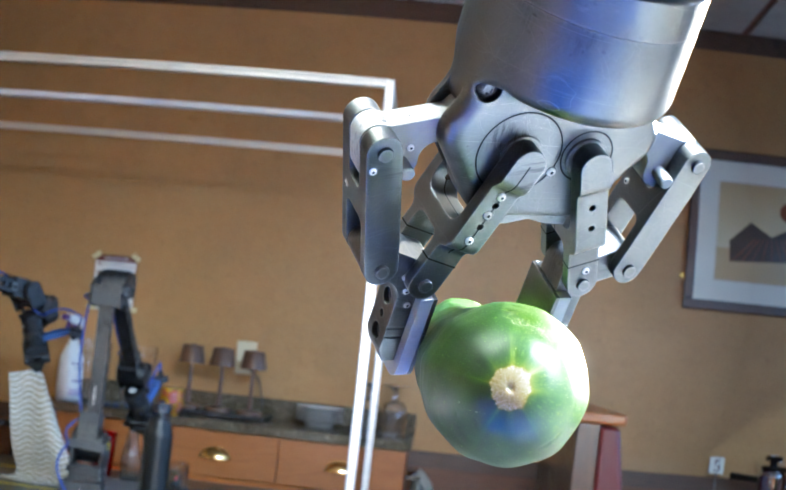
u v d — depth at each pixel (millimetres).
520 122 424
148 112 4865
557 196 447
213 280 4773
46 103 4938
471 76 414
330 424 4477
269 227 4752
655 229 467
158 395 4757
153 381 3733
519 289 4576
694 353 4444
